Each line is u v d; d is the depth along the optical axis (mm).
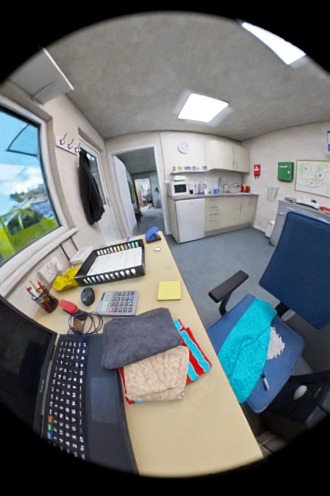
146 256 550
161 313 257
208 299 980
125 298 313
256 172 1749
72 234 644
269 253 1391
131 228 2487
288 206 1043
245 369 190
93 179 816
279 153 1044
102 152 1342
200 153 1817
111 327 204
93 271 444
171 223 2317
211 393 81
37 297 195
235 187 2353
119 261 500
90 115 588
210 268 1380
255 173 1787
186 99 653
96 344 169
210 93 506
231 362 236
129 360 123
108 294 323
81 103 351
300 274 243
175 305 292
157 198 6291
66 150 475
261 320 336
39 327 119
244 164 1811
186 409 59
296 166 854
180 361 138
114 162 1640
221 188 2299
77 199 731
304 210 798
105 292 331
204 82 355
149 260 516
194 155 1823
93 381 87
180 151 1724
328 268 135
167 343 154
